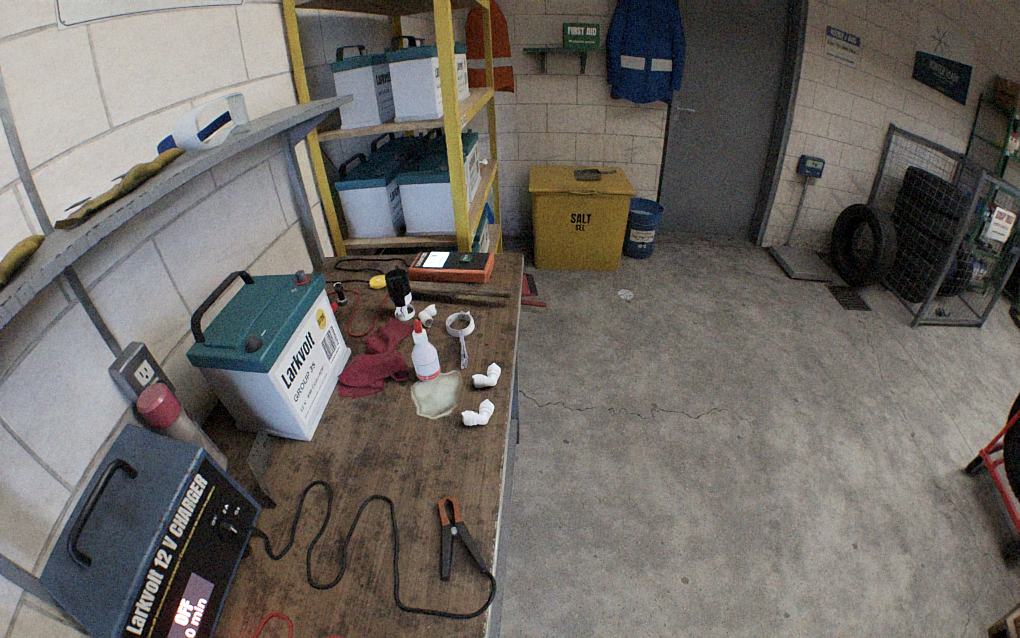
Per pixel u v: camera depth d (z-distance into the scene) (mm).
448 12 753
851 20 1566
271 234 882
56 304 327
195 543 348
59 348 332
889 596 787
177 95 507
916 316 1897
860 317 2069
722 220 2902
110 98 363
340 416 660
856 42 1654
